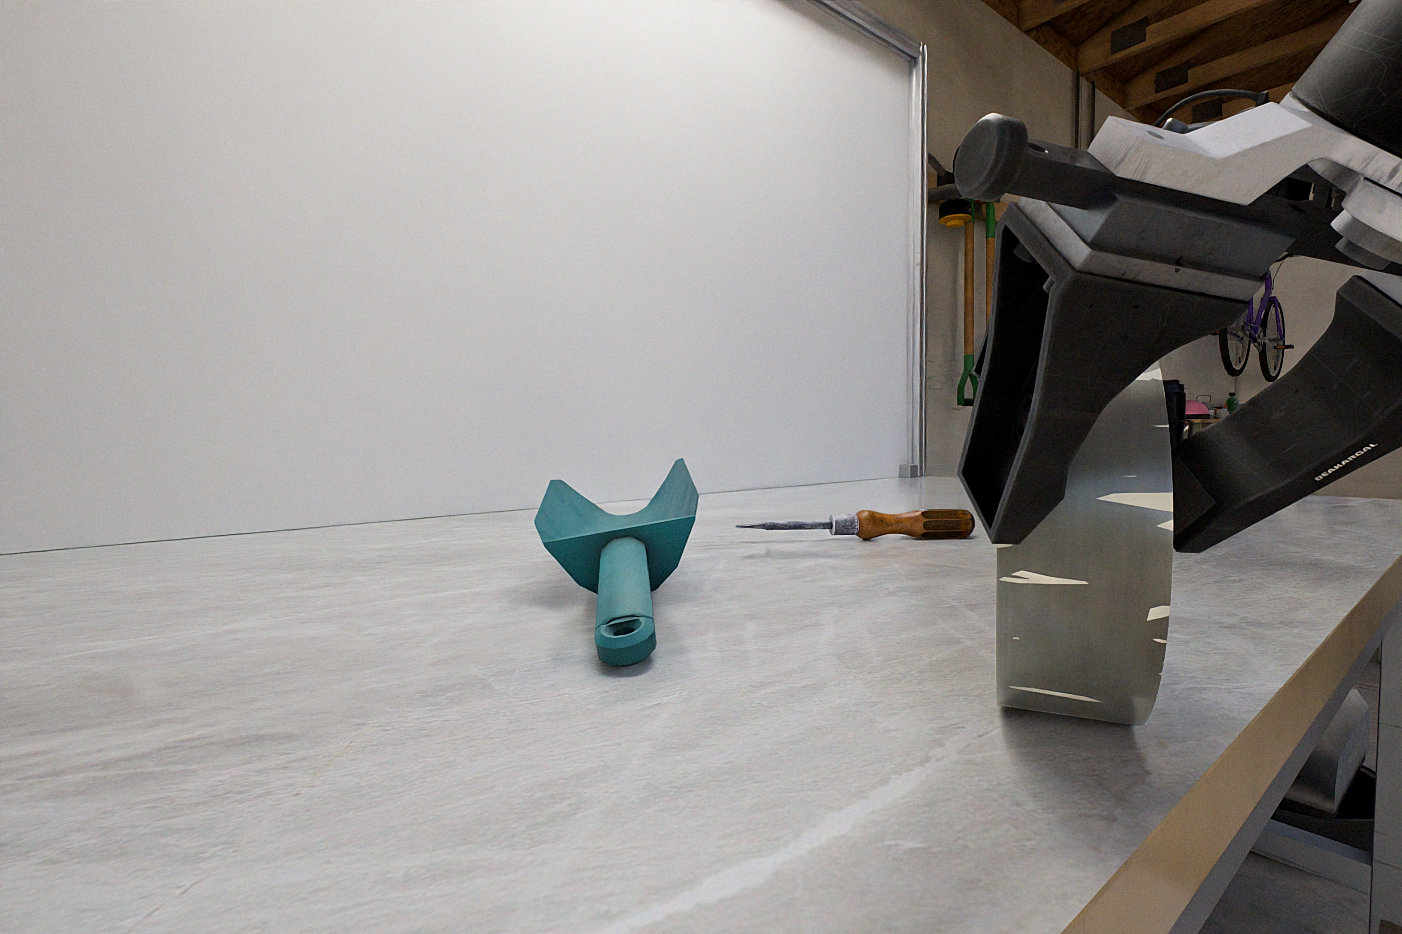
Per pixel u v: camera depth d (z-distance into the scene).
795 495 1.051
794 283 1.212
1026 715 0.236
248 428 0.698
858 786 0.190
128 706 0.253
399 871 0.155
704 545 0.597
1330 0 3.473
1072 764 0.201
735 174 1.113
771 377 1.183
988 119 0.109
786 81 1.182
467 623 0.359
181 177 0.656
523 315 0.886
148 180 0.641
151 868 0.157
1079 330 0.127
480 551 0.579
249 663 0.299
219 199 0.676
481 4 0.837
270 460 0.711
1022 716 0.235
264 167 0.699
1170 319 0.128
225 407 0.685
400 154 0.783
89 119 0.613
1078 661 0.193
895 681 0.269
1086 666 0.193
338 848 0.164
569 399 0.933
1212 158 0.113
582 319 0.941
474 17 0.832
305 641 0.330
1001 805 0.180
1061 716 0.235
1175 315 0.128
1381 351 0.159
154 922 0.140
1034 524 0.176
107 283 0.625
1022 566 0.190
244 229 0.690
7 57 0.579
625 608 0.304
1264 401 0.186
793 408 1.221
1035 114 3.148
